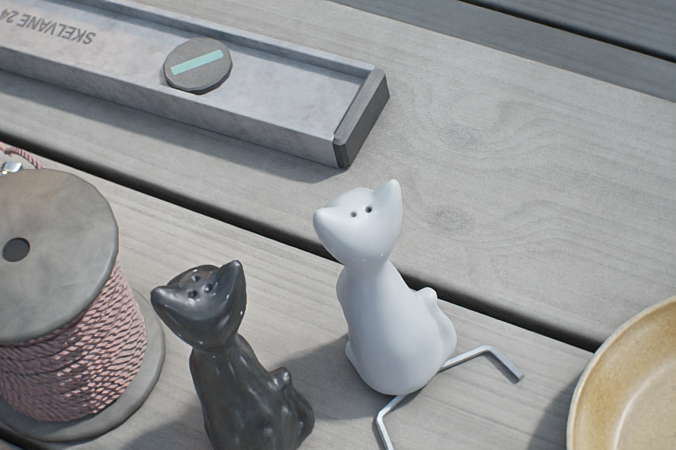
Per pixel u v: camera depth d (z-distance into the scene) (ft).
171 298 2.148
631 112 2.690
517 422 2.388
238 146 2.765
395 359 2.355
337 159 2.684
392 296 2.315
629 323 2.361
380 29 2.873
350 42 2.865
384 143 2.724
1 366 2.362
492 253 2.567
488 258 2.563
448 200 2.638
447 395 2.432
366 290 2.301
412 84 2.790
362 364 2.396
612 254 2.534
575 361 2.434
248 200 2.695
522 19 4.212
